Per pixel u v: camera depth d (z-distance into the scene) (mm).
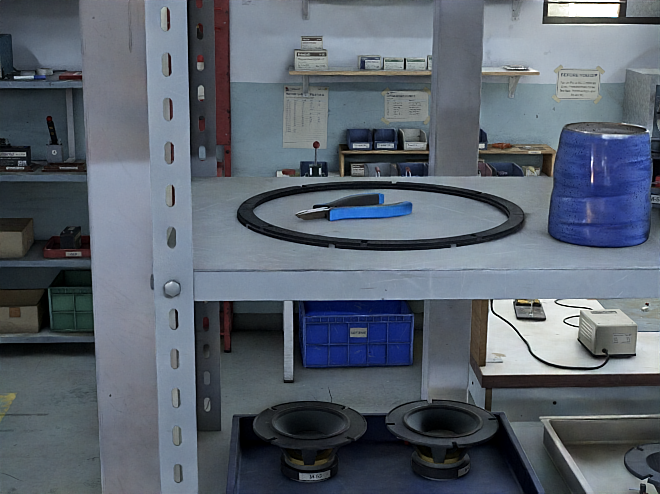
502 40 5205
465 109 2456
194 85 1382
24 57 5122
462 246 1078
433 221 1180
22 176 4864
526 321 3134
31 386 4756
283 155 5294
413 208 1241
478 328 2781
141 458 1518
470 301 2570
